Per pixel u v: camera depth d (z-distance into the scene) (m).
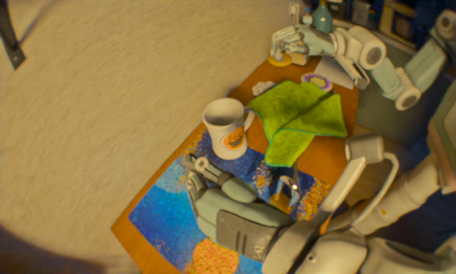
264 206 0.101
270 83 0.595
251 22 0.542
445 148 0.154
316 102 0.484
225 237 0.101
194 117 0.504
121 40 0.235
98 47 0.204
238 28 0.499
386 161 1.137
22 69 0.096
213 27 0.411
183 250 0.292
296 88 0.459
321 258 0.057
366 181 1.078
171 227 0.325
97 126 0.260
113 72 0.251
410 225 0.740
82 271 0.257
